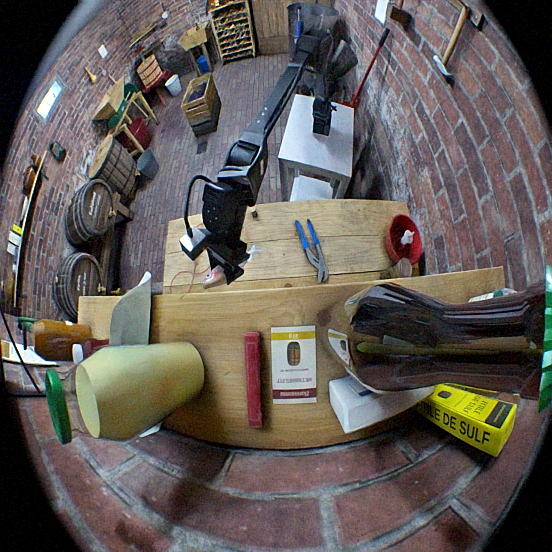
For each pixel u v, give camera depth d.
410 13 0.299
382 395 0.155
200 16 1.520
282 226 0.815
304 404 0.237
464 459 0.082
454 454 0.101
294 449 0.231
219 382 0.248
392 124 0.816
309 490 0.148
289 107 2.011
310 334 0.250
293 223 0.814
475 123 0.259
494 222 0.275
